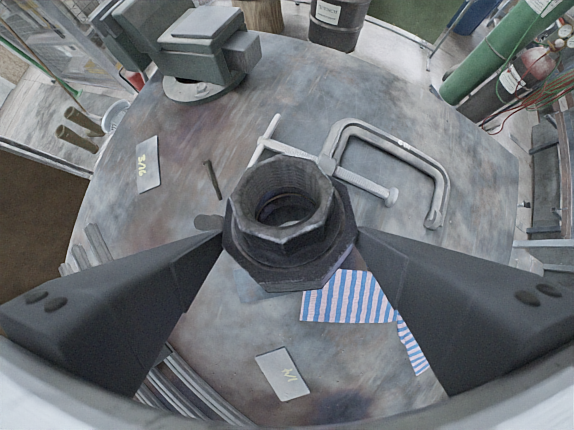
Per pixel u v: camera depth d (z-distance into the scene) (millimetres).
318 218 70
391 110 303
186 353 256
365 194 284
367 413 236
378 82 311
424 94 309
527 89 618
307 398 244
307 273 80
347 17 971
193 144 298
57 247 868
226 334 261
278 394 240
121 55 228
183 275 57
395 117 301
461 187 284
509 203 278
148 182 286
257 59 261
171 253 57
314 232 73
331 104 304
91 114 1307
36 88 1466
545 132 1054
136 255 52
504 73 683
